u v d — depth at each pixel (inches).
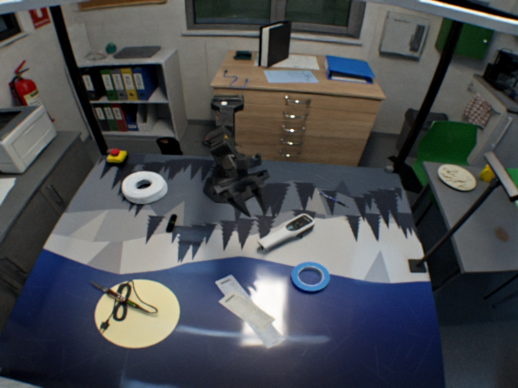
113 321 34.17
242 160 27.43
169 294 37.33
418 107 98.61
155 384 28.87
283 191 50.95
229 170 31.06
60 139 60.47
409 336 33.20
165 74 83.57
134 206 47.82
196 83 99.33
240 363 31.25
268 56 74.62
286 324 34.86
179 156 56.98
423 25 71.54
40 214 52.69
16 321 32.52
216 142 31.76
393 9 71.78
